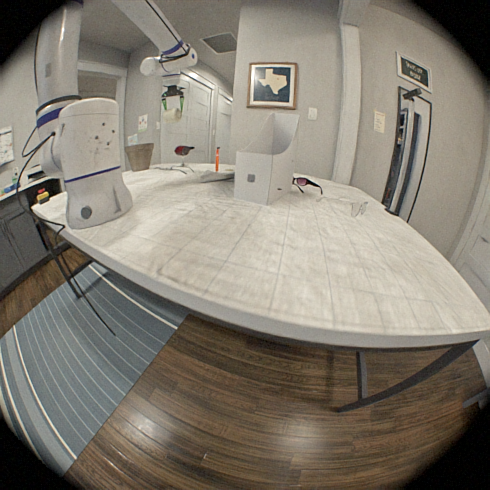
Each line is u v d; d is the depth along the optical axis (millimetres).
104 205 285
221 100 3361
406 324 119
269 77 1045
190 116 2598
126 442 248
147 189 546
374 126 952
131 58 1311
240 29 782
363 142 1075
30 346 372
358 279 195
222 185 603
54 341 509
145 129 1963
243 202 436
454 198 785
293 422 432
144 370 599
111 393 431
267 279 194
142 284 201
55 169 240
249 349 794
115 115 241
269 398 552
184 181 659
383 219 462
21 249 715
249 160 386
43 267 1005
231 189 554
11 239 588
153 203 407
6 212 500
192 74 2060
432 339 98
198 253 230
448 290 149
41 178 868
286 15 568
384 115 852
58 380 334
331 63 783
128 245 232
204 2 536
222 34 1233
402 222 479
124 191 342
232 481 185
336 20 445
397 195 523
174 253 225
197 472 210
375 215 487
